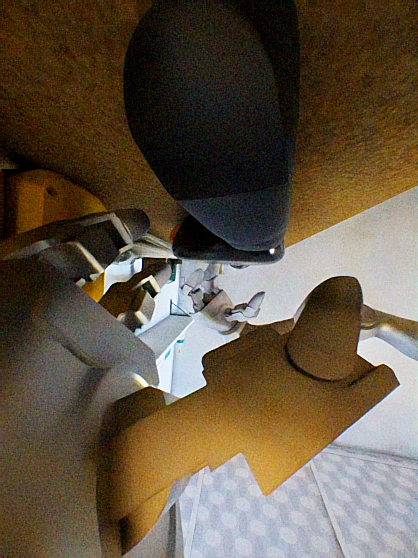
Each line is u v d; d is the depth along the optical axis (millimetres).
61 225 73
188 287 233
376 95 52
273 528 700
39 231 67
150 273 129
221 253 131
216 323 267
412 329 222
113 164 94
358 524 723
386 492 835
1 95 57
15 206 84
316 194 117
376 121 60
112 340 51
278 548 650
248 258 136
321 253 1030
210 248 130
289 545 659
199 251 135
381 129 63
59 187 97
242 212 52
